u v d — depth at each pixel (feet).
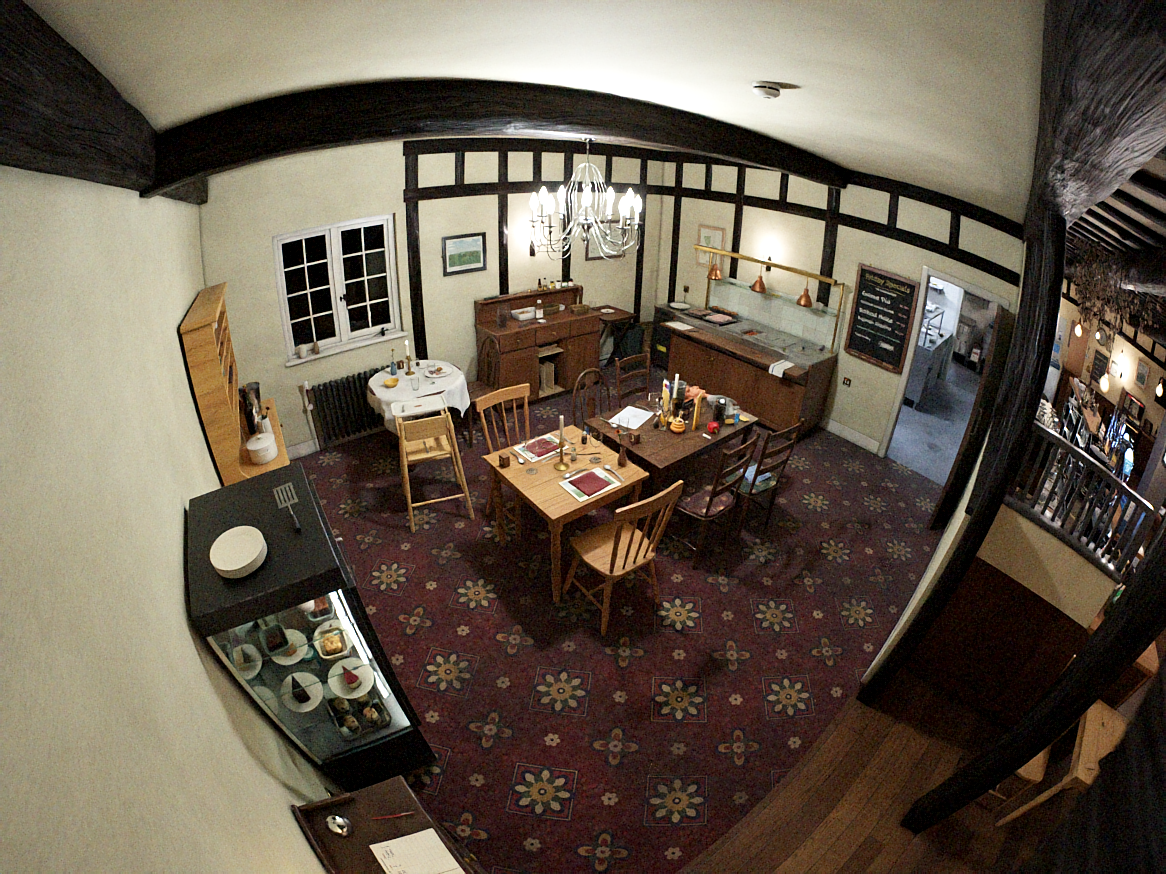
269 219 10.456
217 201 9.088
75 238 1.422
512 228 15.645
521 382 16.481
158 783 0.865
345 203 11.771
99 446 2.003
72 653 0.764
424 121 5.230
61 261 1.240
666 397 10.926
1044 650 4.279
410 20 2.599
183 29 1.010
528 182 15.181
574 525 11.744
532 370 16.575
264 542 3.791
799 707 7.002
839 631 8.491
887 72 2.657
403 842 2.646
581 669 8.074
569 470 9.521
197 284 8.521
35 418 0.978
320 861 2.087
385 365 14.770
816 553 10.702
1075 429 12.334
